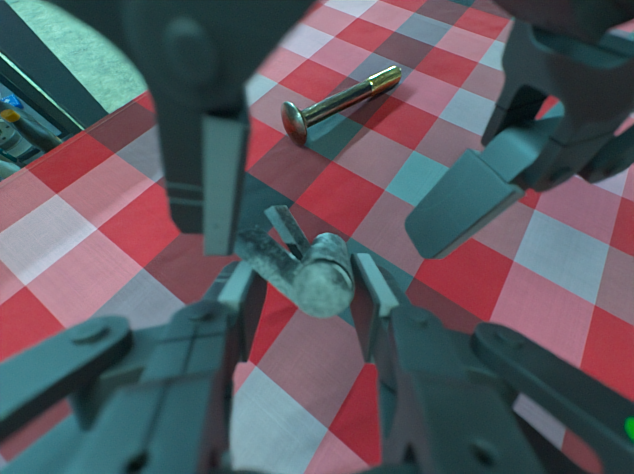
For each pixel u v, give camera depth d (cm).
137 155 24.3
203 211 5.1
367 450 14.9
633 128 6.1
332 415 15.6
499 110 6.9
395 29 34.1
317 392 16.1
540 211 22.0
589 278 19.5
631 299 18.8
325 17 35.3
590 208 22.2
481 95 28.5
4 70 74.9
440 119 26.8
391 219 21.6
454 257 20.1
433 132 26.0
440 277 19.4
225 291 6.4
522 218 21.7
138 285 18.9
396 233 21.0
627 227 21.4
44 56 27.3
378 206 22.1
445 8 36.5
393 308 6.0
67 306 18.2
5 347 17.1
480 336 5.3
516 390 5.0
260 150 24.8
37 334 17.4
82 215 21.5
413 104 27.8
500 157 7.1
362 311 7.7
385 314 6.5
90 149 24.6
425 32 33.9
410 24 34.7
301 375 16.5
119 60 149.8
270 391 16.1
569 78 5.0
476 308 18.4
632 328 17.9
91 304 18.3
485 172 7.4
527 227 21.3
